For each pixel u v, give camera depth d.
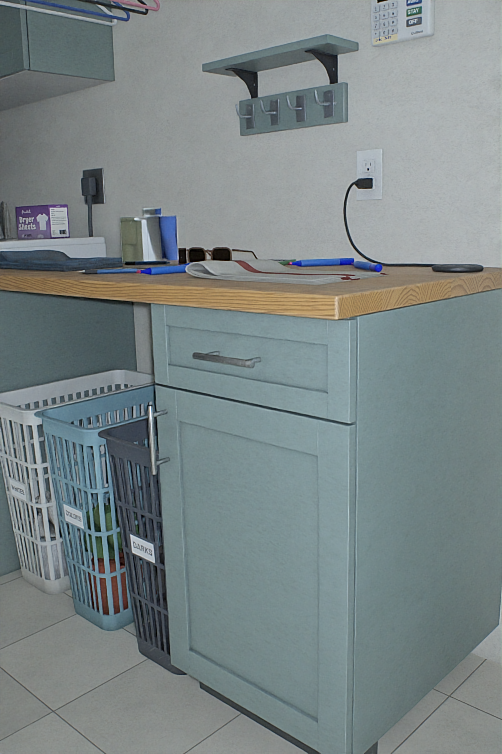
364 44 1.612
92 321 2.257
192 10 1.959
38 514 2.064
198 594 1.419
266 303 1.103
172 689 1.593
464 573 1.447
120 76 2.217
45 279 1.531
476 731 1.426
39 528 2.053
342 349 1.061
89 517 1.852
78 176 2.458
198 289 1.204
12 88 2.293
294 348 1.136
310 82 1.732
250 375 1.214
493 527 1.524
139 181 2.239
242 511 1.287
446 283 1.236
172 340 1.340
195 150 2.045
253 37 1.829
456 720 1.461
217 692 1.552
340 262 1.657
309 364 1.120
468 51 1.449
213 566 1.371
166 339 1.341
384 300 1.100
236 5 1.849
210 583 1.386
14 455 1.959
